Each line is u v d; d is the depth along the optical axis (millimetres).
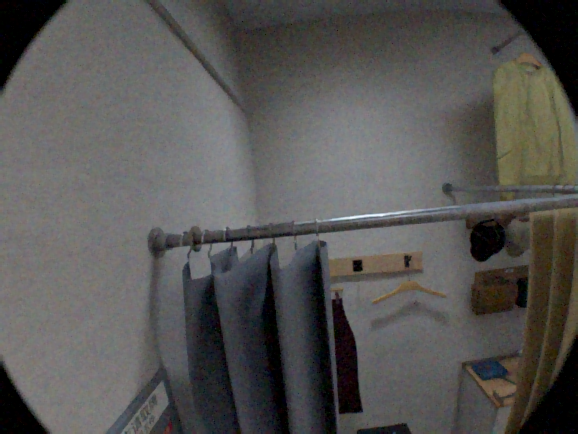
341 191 1489
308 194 1509
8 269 229
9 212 235
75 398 282
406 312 1540
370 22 1356
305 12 1309
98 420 308
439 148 1408
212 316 491
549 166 1112
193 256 662
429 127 1399
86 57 349
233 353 410
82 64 342
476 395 1378
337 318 1520
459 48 1324
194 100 757
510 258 1440
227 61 1161
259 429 463
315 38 1396
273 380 543
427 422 1621
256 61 1443
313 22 1385
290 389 397
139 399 383
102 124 385
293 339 405
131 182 450
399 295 1532
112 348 361
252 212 1376
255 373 470
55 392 256
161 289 509
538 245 710
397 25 1343
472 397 1421
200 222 724
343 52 1392
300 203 1520
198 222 712
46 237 280
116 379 358
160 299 501
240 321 434
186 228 640
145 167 495
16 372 212
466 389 1498
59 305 286
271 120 1477
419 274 1505
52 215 290
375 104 1413
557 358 585
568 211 594
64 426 253
